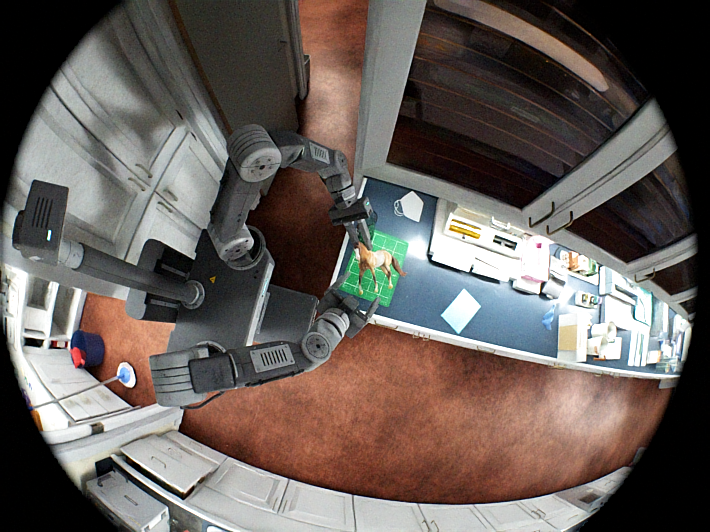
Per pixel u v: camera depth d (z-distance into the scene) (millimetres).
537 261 1082
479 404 1788
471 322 1092
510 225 995
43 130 334
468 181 658
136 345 1801
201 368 355
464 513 1328
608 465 1512
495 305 1112
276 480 1454
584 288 1145
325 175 683
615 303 1078
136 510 601
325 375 1827
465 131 508
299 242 2054
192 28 684
